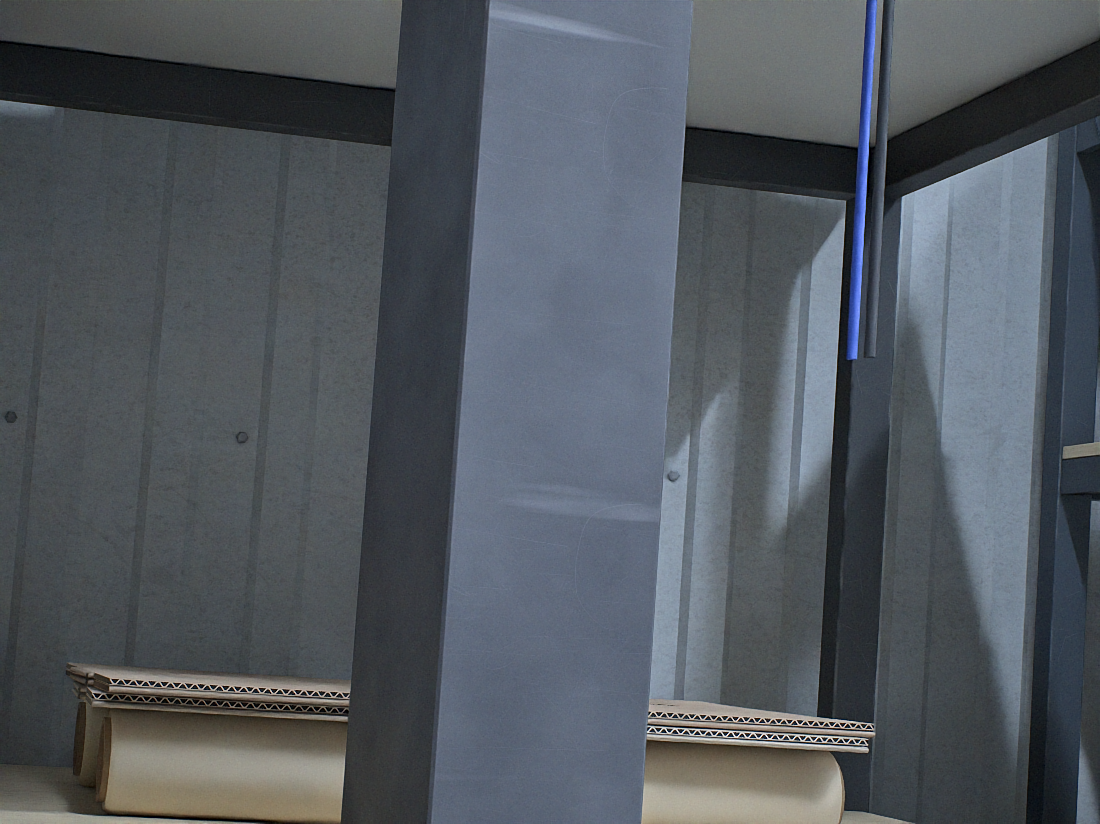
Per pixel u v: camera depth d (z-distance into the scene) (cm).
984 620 228.0
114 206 210.4
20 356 207.4
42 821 144.9
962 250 230.6
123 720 152.2
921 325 228.3
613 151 103.9
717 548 221.5
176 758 151.7
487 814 99.6
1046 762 218.1
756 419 224.0
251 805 153.4
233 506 211.1
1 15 189.0
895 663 225.0
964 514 228.6
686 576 220.8
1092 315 222.6
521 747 100.4
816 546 223.9
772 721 160.0
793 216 226.5
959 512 228.5
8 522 206.1
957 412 229.2
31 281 208.1
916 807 224.5
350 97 203.8
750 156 212.6
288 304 213.1
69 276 208.4
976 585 228.3
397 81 110.2
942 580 227.5
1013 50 178.7
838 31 176.7
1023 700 228.5
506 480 100.8
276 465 211.7
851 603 211.3
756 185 213.4
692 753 161.5
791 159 213.5
